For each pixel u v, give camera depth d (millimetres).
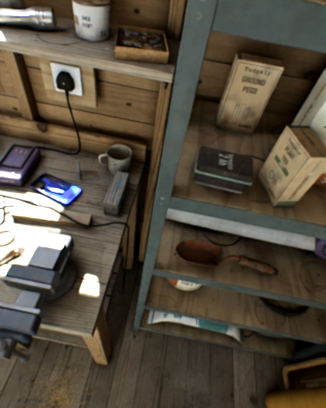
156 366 1281
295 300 761
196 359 1323
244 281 760
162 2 627
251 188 530
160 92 757
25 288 530
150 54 522
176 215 795
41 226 726
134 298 1484
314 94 479
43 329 1171
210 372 1294
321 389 916
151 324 1298
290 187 458
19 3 588
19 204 739
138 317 1153
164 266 759
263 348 1291
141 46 529
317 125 464
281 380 1310
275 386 1290
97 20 542
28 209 732
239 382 1282
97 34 562
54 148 943
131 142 895
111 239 728
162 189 476
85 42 562
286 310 1076
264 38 272
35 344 1277
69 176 863
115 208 747
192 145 600
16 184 794
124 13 657
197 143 607
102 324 752
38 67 802
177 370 1282
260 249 840
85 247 702
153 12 646
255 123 637
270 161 508
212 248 794
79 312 593
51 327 576
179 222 870
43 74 751
